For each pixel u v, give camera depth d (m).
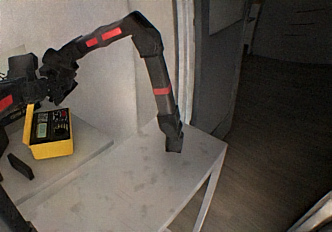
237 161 1.761
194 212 1.543
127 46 1.415
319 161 1.570
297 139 1.770
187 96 1.313
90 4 1.159
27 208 0.850
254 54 3.159
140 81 1.536
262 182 1.548
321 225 0.987
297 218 1.293
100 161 0.865
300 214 1.308
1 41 1.016
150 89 1.496
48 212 0.745
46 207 0.761
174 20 1.098
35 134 0.903
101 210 0.716
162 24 1.163
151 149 0.859
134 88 1.603
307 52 2.662
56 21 1.109
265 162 1.673
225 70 1.503
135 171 0.800
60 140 0.867
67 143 0.875
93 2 1.162
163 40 1.217
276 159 1.666
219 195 1.583
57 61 0.848
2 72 0.991
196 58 1.209
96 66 1.356
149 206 0.690
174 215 0.672
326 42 2.490
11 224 0.464
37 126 0.939
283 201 1.394
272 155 1.705
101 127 1.584
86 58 1.296
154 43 0.621
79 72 1.312
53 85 0.714
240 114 2.178
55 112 1.000
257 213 1.383
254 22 2.887
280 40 2.760
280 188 1.470
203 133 0.864
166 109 0.744
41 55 1.150
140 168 0.805
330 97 2.105
